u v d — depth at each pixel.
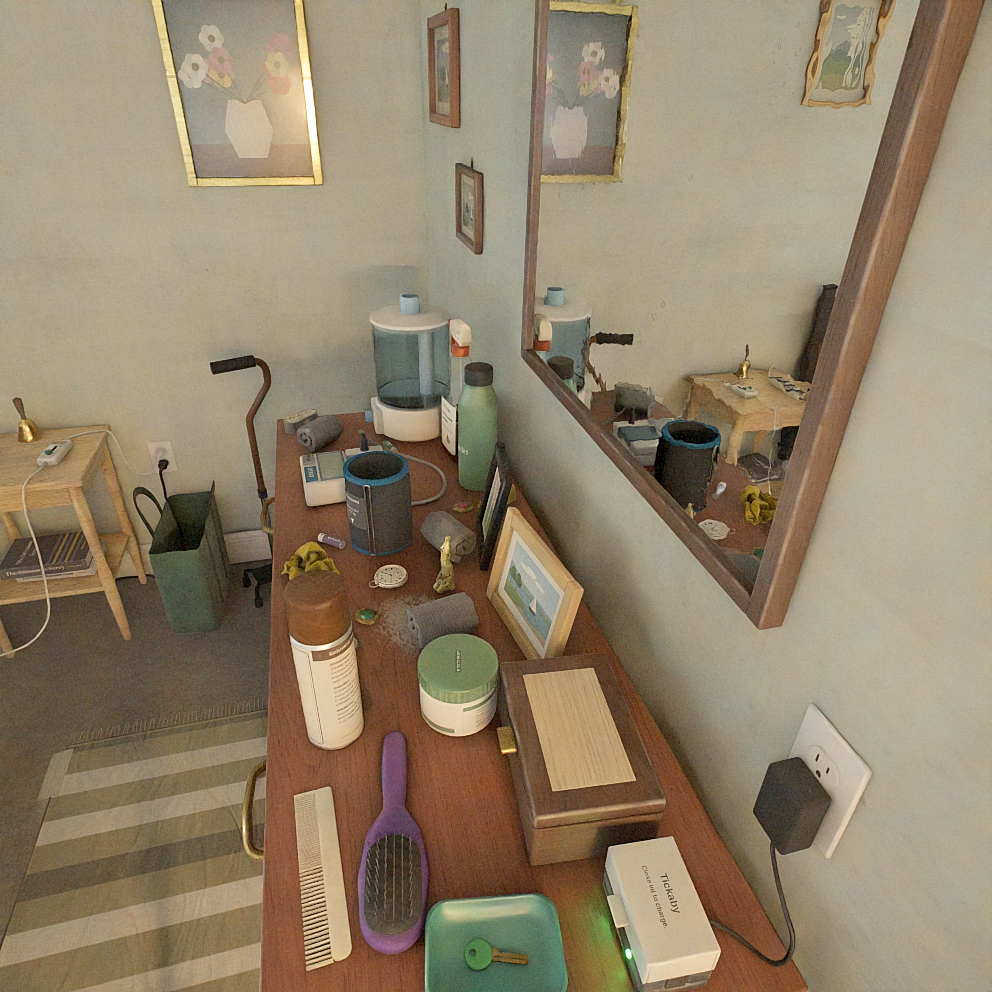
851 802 0.520
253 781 0.792
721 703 0.700
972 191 0.375
